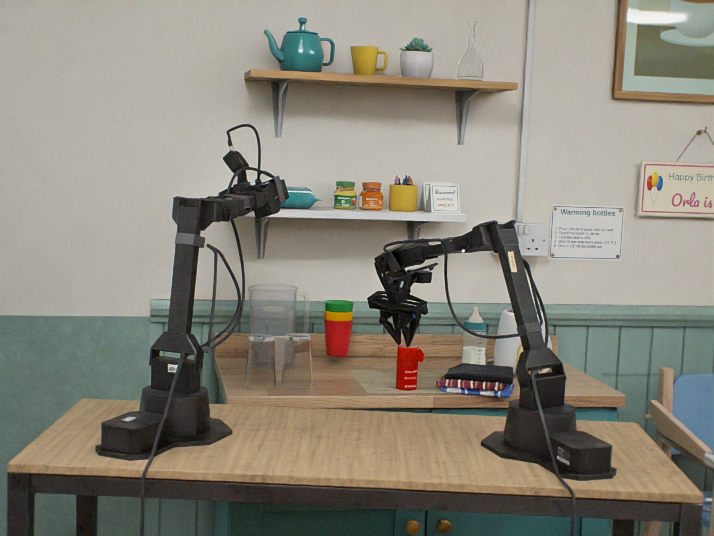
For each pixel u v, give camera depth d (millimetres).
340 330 2755
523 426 2034
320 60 2681
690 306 3065
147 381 2817
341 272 2878
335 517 2497
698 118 3011
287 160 2818
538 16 2896
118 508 2841
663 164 2987
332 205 2783
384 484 1859
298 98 2805
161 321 2798
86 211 2740
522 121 2908
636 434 2224
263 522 2467
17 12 2657
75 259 2749
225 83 2767
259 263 2835
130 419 1972
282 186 2398
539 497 1858
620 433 2227
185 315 2074
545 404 2062
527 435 2032
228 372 2643
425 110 2869
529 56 2887
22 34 2665
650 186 2987
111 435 1928
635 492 1851
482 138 2906
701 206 3021
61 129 2707
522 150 2913
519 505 1860
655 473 1959
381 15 2819
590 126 2957
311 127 2819
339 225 2862
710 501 2851
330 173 2842
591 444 1929
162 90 2740
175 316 2082
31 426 2776
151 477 1867
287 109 2803
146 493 1872
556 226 2970
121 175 2746
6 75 2669
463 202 2917
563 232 2976
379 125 2851
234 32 2756
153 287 2792
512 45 2892
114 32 2704
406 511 2518
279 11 2771
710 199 3024
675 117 2999
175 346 2072
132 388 2812
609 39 2939
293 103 2804
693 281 3064
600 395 2562
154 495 1872
